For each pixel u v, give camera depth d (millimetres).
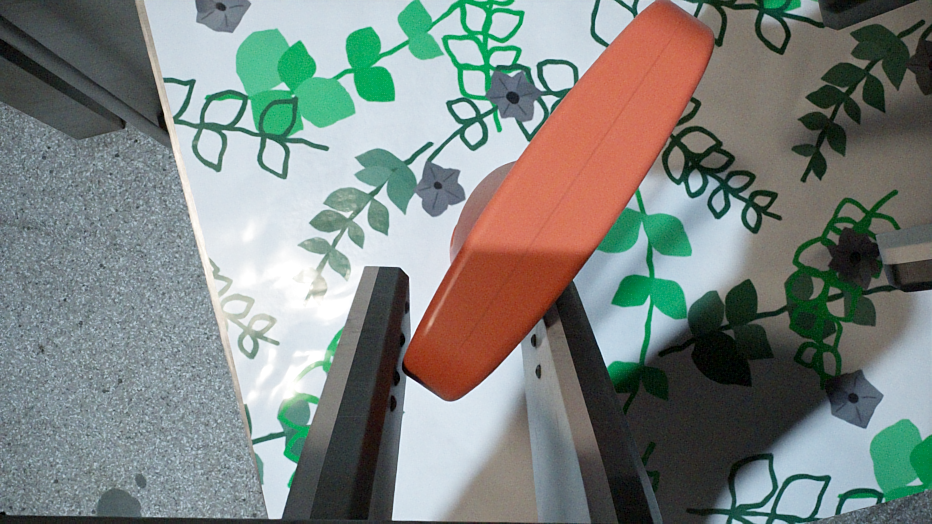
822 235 239
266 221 235
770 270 239
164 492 1122
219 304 235
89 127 1085
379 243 236
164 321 1125
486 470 236
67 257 1123
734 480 238
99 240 1125
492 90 237
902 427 239
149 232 1127
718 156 239
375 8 237
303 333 235
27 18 771
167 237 1127
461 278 76
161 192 1128
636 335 237
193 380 1125
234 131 235
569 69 238
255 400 234
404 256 236
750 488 238
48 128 1125
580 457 63
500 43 238
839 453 239
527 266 76
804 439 238
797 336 239
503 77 237
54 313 1122
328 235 235
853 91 240
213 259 235
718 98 239
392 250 236
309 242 235
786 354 239
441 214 236
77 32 820
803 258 239
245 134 235
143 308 1125
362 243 236
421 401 236
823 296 239
